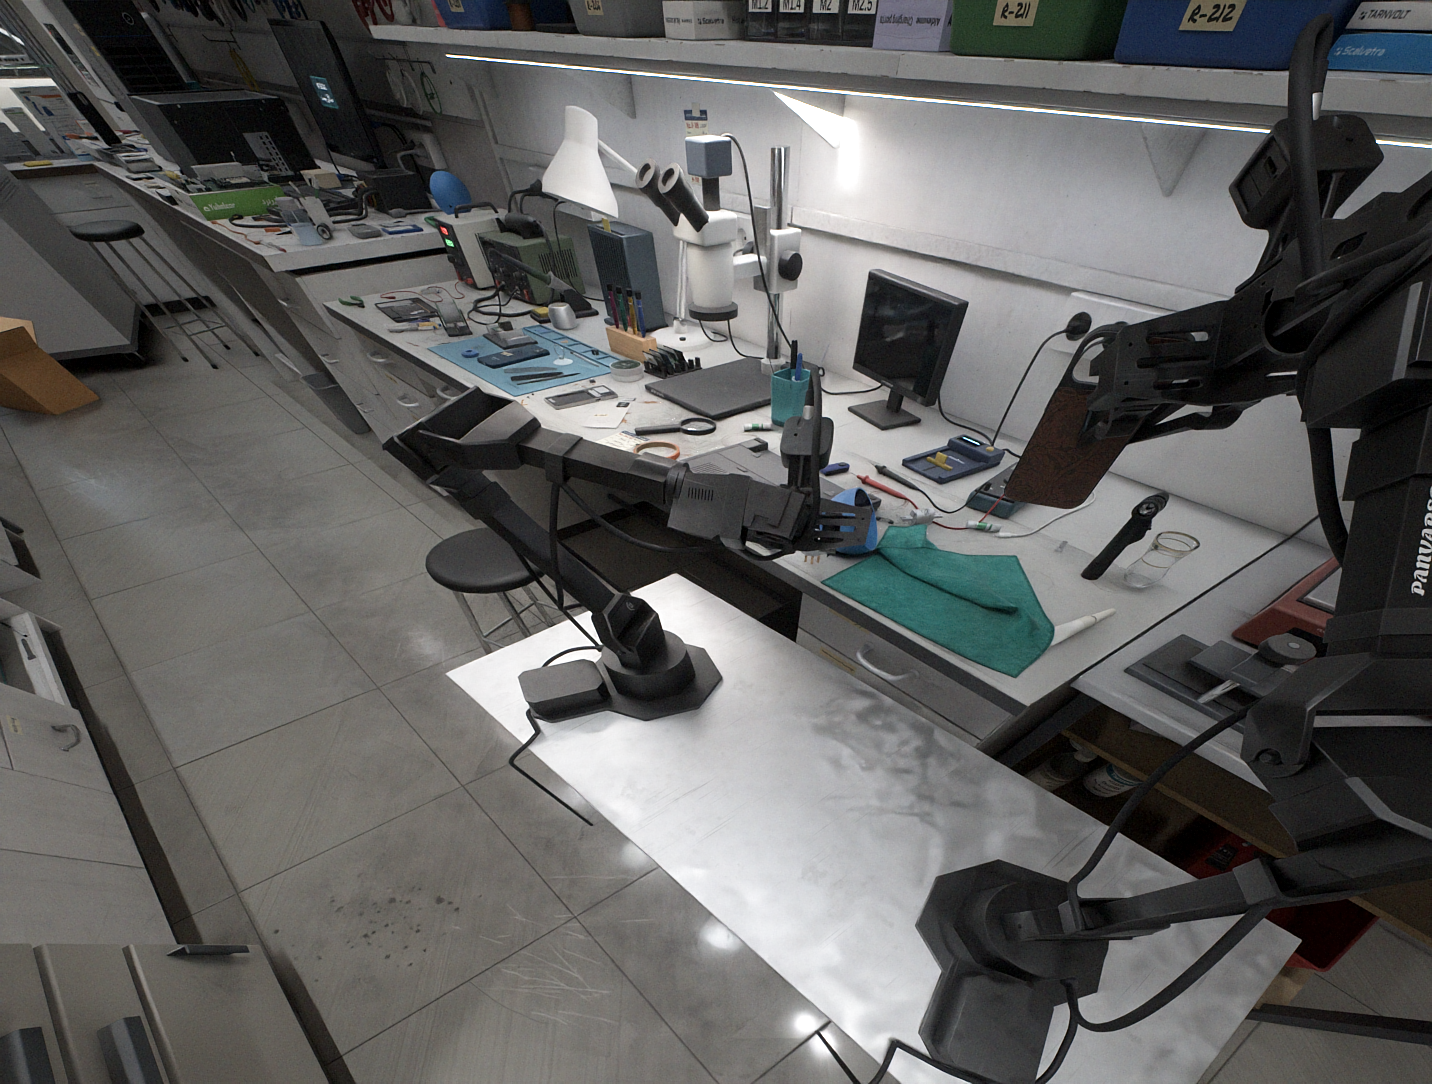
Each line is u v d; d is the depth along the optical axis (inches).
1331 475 9.70
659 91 38.33
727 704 30.23
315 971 44.38
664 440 37.97
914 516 31.01
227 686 62.59
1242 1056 40.85
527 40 34.60
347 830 51.88
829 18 26.63
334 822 52.38
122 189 102.55
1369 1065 40.51
